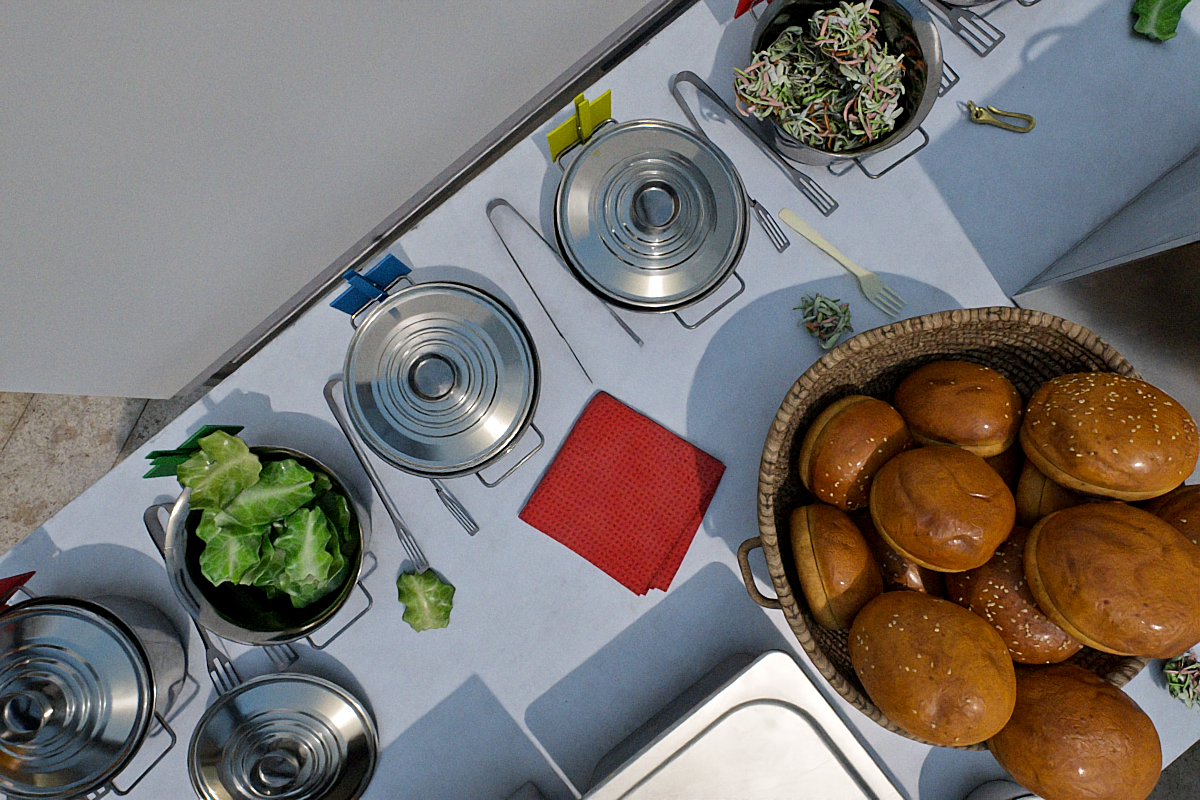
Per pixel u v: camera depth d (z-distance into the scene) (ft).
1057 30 1.932
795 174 1.854
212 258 1.621
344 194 1.799
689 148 1.666
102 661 1.614
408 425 1.631
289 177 1.572
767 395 1.886
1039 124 1.920
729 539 1.868
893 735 1.846
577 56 2.075
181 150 1.277
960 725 1.174
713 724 1.538
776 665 1.527
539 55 1.911
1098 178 1.914
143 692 1.625
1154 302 1.483
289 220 1.718
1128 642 1.175
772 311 1.896
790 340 1.892
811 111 1.806
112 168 1.202
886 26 1.810
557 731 1.845
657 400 1.884
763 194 1.910
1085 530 1.235
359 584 1.705
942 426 1.498
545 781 1.839
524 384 1.673
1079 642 1.334
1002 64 1.928
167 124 1.206
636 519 1.832
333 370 1.886
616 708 1.848
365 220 1.997
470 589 1.861
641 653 1.854
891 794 1.515
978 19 1.933
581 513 1.832
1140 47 1.930
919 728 1.211
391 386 1.624
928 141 1.749
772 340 1.892
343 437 1.878
